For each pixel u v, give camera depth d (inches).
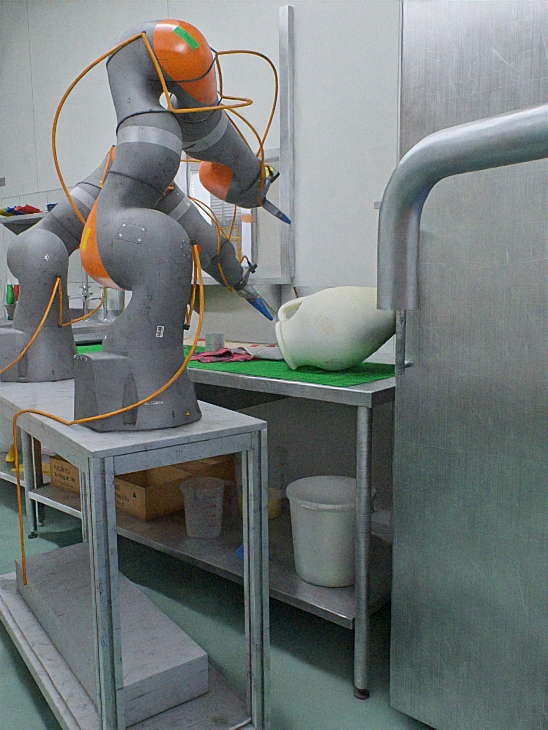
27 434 109.59
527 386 52.50
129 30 53.53
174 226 51.62
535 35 49.06
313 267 98.78
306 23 94.54
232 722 57.03
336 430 99.52
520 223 51.38
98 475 45.92
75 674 63.68
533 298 51.39
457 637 59.25
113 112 125.28
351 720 65.76
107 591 47.62
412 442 59.93
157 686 57.80
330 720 65.79
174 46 51.71
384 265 15.95
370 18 87.85
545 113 11.78
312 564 75.61
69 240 78.95
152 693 57.58
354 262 93.95
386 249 15.86
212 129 59.54
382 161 89.16
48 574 76.86
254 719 57.00
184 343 106.76
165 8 112.88
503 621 56.17
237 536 90.39
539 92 49.35
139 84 53.42
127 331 51.46
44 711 67.59
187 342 108.26
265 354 83.89
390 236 15.74
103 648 47.64
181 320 53.47
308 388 67.11
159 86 54.38
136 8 117.67
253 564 54.80
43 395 66.64
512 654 55.99
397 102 86.71
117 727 49.11
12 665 75.63
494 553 55.99
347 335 70.32
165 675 58.15
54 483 111.97
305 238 99.12
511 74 50.51
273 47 98.87
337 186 94.33
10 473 122.88
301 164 98.01
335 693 70.00
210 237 84.18
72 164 135.91
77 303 140.43
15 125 148.45
